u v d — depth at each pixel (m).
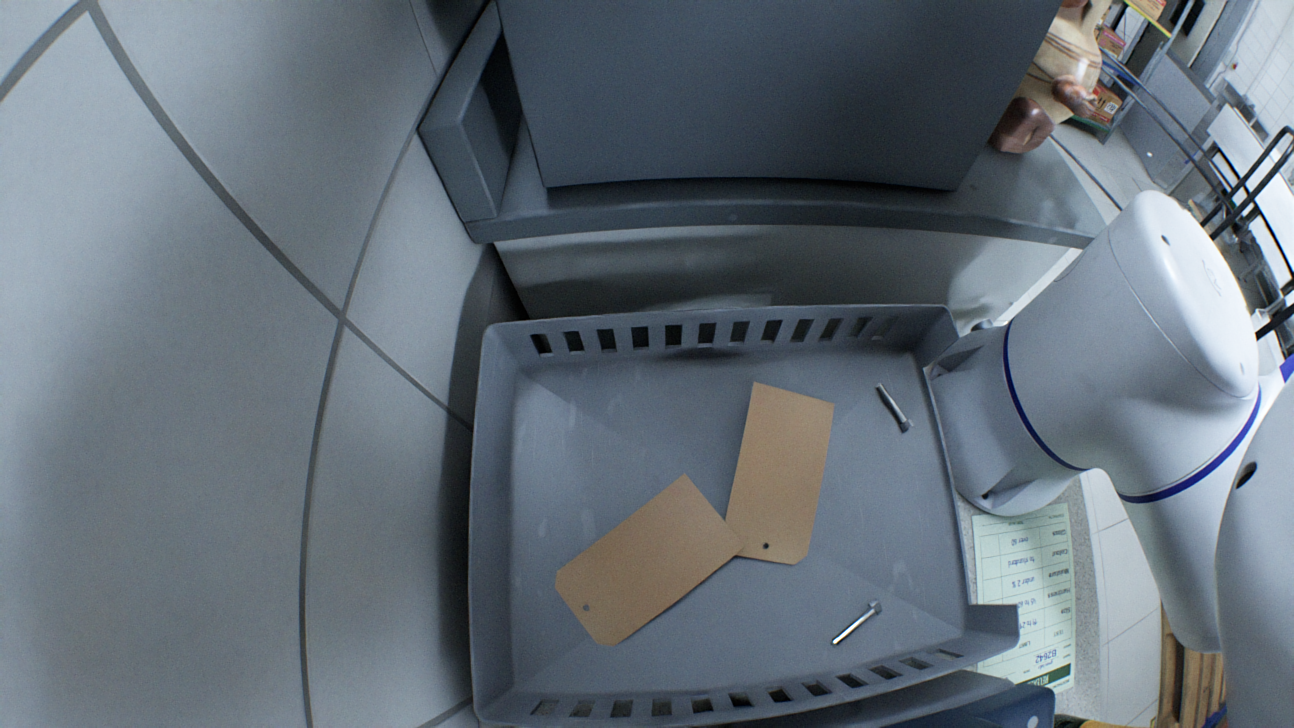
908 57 0.210
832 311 0.307
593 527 0.305
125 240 0.058
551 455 0.325
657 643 0.274
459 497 0.291
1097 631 0.303
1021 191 0.338
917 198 0.322
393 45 0.185
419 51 0.216
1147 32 1.641
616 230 0.350
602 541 0.297
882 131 0.269
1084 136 1.947
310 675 0.117
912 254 0.388
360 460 0.182
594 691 0.260
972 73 0.211
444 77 0.259
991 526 0.360
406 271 0.233
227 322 0.104
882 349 0.357
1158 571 0.188
